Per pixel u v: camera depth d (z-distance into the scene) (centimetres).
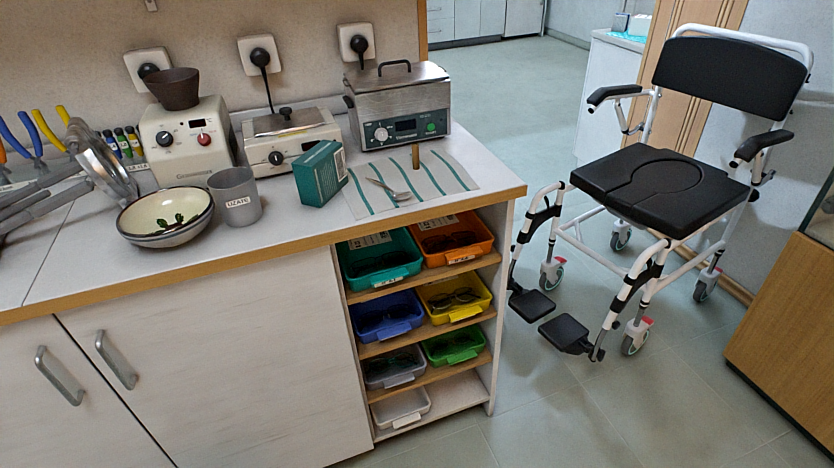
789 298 122.7
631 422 140.8
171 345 81.0
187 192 82.8
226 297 79.4
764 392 144.3
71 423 82.9
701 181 149.0
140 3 93.4
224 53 104.5
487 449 135.7
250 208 78.5
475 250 98.3
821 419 121.8
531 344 167.3
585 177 153.5
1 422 77.2
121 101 102.3
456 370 123.0
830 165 138.9
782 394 131.4
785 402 131.1
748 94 134.6
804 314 119.8
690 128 184.7
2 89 92.9
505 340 169.3
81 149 75.5
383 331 105.1
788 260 120.5
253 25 103.3
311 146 92.9
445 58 477.1
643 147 169.5
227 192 74.6
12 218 74.4
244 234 78.0
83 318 71.6
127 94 102.0
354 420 115.4
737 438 135.0
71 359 75.1
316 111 99.9
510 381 154.8
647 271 131.1
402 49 119.0
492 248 105.4
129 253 74.8
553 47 498.0
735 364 145.1
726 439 134.9
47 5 88.0
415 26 116.8
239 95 110.9
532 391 151.3
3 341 68.8
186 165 86.0
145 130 83.0
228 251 74.2
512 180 89.5
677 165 159.2
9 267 72.9
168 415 90.7
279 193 88.8
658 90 160.6
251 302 82.0
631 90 156.6
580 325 153.0
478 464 132.2
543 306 160.4
